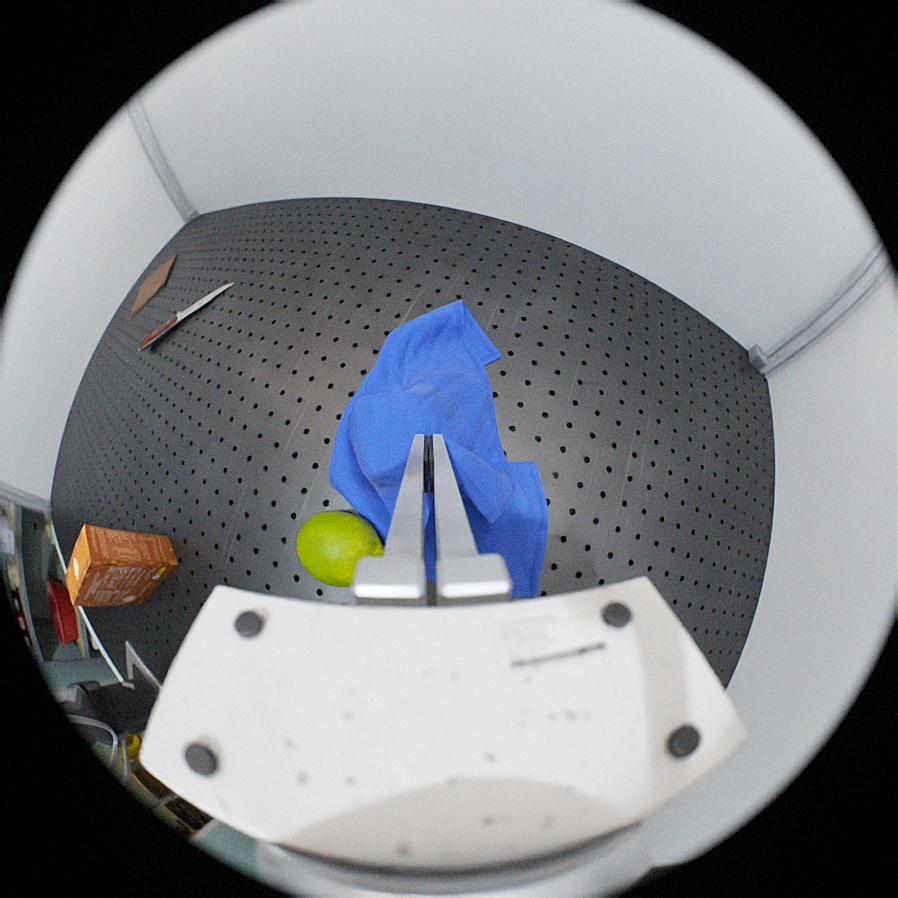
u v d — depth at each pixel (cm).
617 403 27.4
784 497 22.6
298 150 27.8
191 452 25.0
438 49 10.8
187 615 19.8
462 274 31.6
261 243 34.9
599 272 33.0
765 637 16.3
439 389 22.0
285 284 31.5
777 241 13.7
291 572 22.3
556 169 24.6
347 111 20.9
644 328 30.6
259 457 25.1
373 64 13.0
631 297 32.0
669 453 26.1
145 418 26.0
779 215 10.6
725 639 19.8
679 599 21.8
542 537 23.7
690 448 26.3
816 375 18.0
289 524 23.5
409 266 32.0
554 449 25.9
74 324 20.7
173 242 39.9
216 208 41.2
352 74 14.4
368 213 35.9
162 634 18.4
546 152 22.8
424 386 21.8
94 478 22.9
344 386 27.3
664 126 12.0
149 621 18.5
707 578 22.3
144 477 23.8
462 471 17.9
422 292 30.7
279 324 29.5
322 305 30.2
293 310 30.1
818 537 14.1
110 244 21.4
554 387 27.7
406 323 26.5
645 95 9.4
